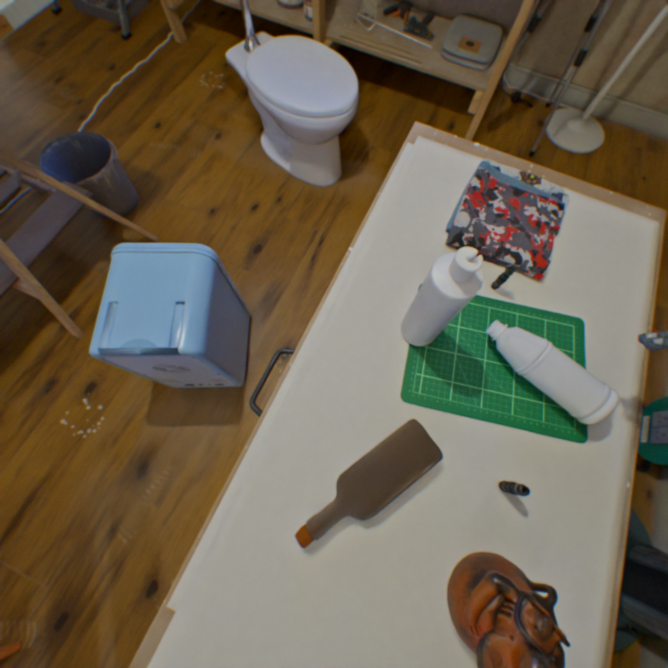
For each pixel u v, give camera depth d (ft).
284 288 4.527
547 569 1.429
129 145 5.252
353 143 5.488
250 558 1.392
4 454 3.675
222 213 4.896
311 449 1.549
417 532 1.454
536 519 1.493
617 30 5.003
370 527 1.452
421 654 1.310
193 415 3.909
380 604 1.359
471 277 1.190
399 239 1.971
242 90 5.789
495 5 5.315
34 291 3.471
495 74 4.532
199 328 2.679
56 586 3.296
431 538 1.448
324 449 1.552
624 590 3.043
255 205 4.972
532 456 1.585
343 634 1.320
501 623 1.046
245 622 1.318
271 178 5.160
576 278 1.936
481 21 5.180
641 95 5.541
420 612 1.356
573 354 1.763
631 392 1.716
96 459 3.701
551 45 5.458
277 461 1.525
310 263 4.678
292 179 5.172
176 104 5.601
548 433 1.616
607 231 2.063
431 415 1.629
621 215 2.111
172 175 5.090
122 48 6.011
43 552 3.386
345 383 1.662
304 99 3.861
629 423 1.661
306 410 1.609
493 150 2.255
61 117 5.384
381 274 1.884
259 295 4.474
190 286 2.730
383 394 1.653
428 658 1.307
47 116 5.377
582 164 5.568
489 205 1.994
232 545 1.405
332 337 1.742
